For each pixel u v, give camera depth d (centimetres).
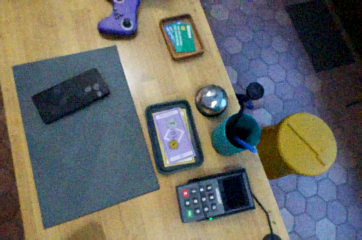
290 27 187.3
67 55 54.0
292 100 170.6
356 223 154.2
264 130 145.0
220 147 49.6
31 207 45.5
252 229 50.6
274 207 52.5
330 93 177.1
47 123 49.1
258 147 139.7
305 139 118.9
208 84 57.8
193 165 50.8
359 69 186.9
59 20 56.3
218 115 55.2
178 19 60.4
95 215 46.8
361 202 158.5
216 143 50.5
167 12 61.3
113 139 50.8
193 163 51.8
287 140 118.1
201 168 52.3
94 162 49.0
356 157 166.9
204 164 52.6
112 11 55.6
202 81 57.8
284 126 119.9
